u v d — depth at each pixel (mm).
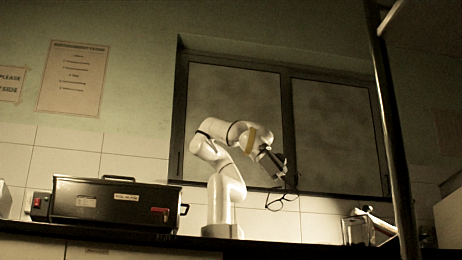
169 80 2541
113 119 2373
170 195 1632
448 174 2644
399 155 575
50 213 1518
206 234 1722
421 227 2406
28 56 2431
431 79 2944
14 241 1446
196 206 2260
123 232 1511
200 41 2759
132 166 2282
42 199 1551
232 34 2768
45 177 2167
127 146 2323
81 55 2494
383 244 1891
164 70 2563
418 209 2501
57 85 2387
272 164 1767
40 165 2187
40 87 2362
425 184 2581
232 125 1899
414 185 2563
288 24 2893
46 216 1530
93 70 2469
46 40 2496
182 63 2761
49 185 2154
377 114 2920
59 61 2451
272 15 2899
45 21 2549
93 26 2597
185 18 2751
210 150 1980
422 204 2520
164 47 2630
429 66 2992
